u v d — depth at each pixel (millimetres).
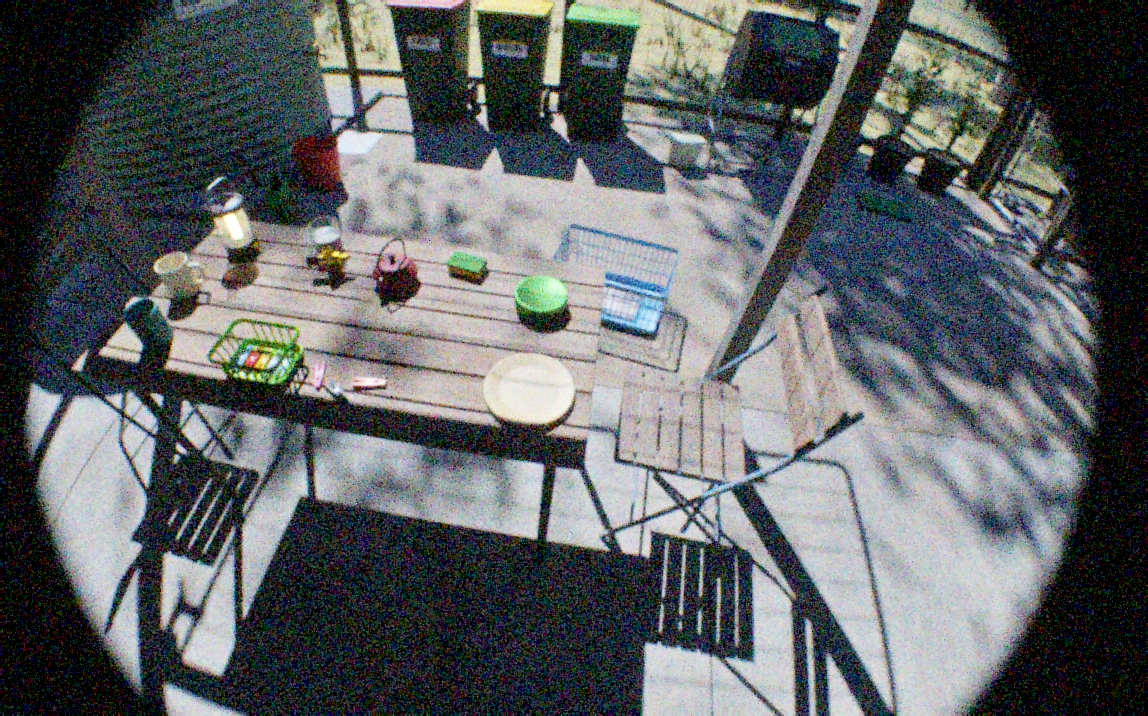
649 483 1704
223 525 1465
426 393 1007
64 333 1935
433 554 1480
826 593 1471
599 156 3400
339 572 1413
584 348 1129
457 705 1206
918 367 2212
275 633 1273
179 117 2384
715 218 2953
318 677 1212
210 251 1273
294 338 986
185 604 1284
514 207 2858
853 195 3376
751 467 1778
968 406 2064
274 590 1353
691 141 3236
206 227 2538
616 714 1219
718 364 1615
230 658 1208
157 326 997
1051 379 2242
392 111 3715
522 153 3342
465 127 3576
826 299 2502
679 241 2749
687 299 2406
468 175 3078
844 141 1016
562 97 3860
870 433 1922
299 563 1417
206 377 985
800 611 1430
